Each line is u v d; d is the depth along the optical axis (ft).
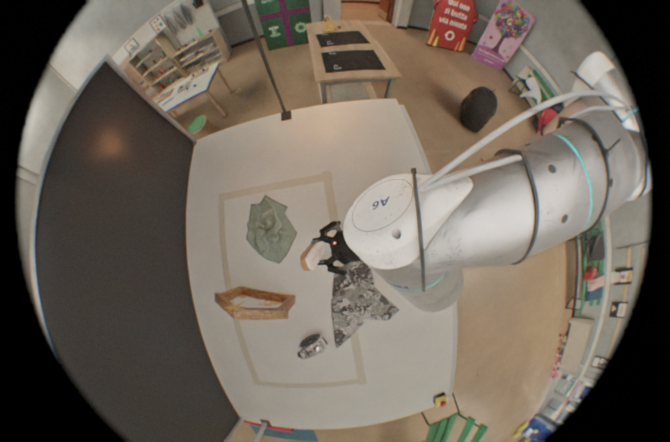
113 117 0.901
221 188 2.627
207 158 2.793
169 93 4.774
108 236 0.903
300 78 6.727
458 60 7.356
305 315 2.132
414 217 0.404
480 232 0.327
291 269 2.298
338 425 1.484
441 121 5.972
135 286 1.137
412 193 0.459
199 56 6.460
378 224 0.468
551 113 4.117
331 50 3.813
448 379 1.654
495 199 0.310
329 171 2.623
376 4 10.111
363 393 1.728
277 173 2.647
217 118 6.403
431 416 2.896
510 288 4.206
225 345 1.972
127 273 1.074
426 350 1.889
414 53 7.290
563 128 0.186
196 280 2.253
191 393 1.018
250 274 2.286
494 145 5.701
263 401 1.658
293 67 6.996
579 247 3.575
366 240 0.459
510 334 3.620
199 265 2.317
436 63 7.087
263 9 5.024
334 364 1.914
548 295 3.702
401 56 7.150
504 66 7.275
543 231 0.222
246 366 1.878
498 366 3.215
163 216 1.970
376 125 2.810
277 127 2.866
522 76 5.771
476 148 0.307
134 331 0.817
